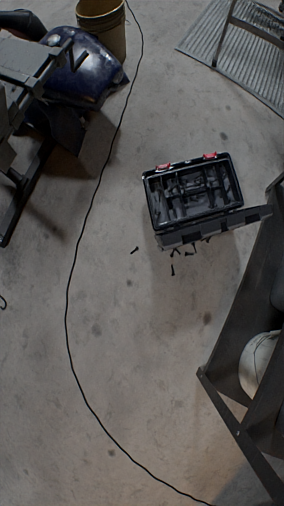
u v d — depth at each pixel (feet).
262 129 3.735
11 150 1.670
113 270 3.388
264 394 1.461
